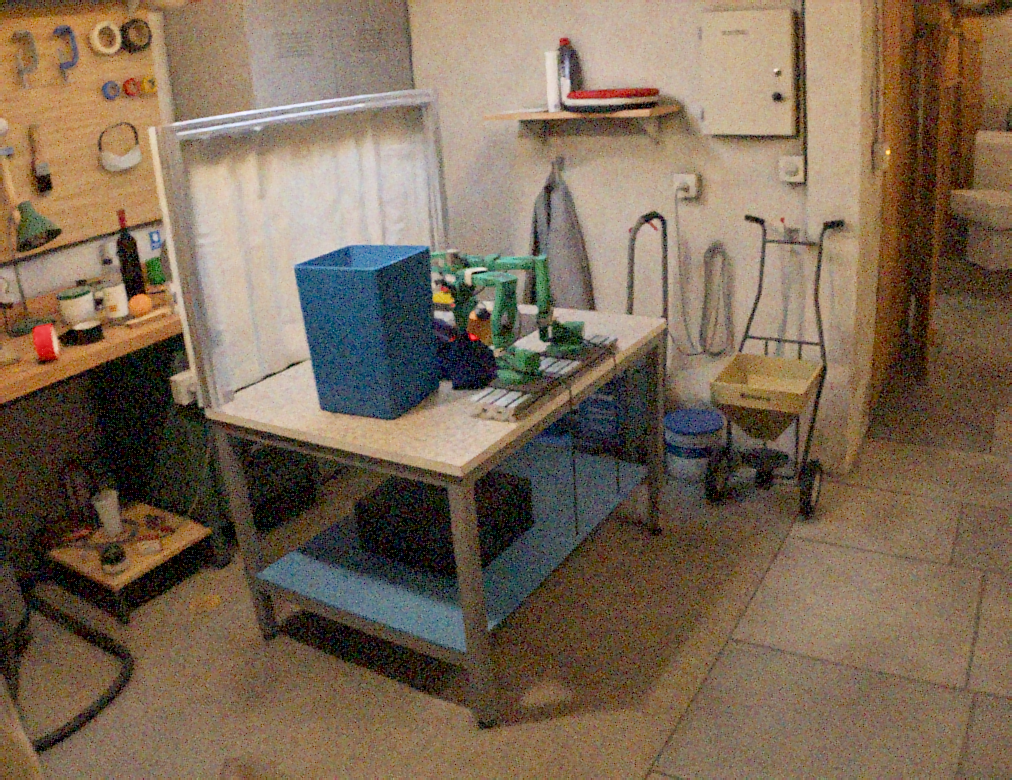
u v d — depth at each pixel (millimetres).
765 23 2750
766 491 3112
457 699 2196
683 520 2972
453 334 2419
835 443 3158
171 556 2689
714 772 1876
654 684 2191
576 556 2813
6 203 2565
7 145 2534
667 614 2474
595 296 3550
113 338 2419
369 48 3350
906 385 3938
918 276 4379
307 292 2031
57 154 2700
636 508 3080
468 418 2043
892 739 1892
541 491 2759
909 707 1985
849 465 3222
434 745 2039
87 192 2826
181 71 3038
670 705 2109
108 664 2383
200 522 2903
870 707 2009
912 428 3494
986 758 1775
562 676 2254
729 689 2142
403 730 2095
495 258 2298
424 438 1953
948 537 2689
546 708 2140
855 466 3227
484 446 1889
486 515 2329
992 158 6232
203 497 2786
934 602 2375
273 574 2394
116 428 3019
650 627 2423
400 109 2770
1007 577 2434
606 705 2132
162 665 2378
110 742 2063
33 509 2828
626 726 2053
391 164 2773
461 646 2040
